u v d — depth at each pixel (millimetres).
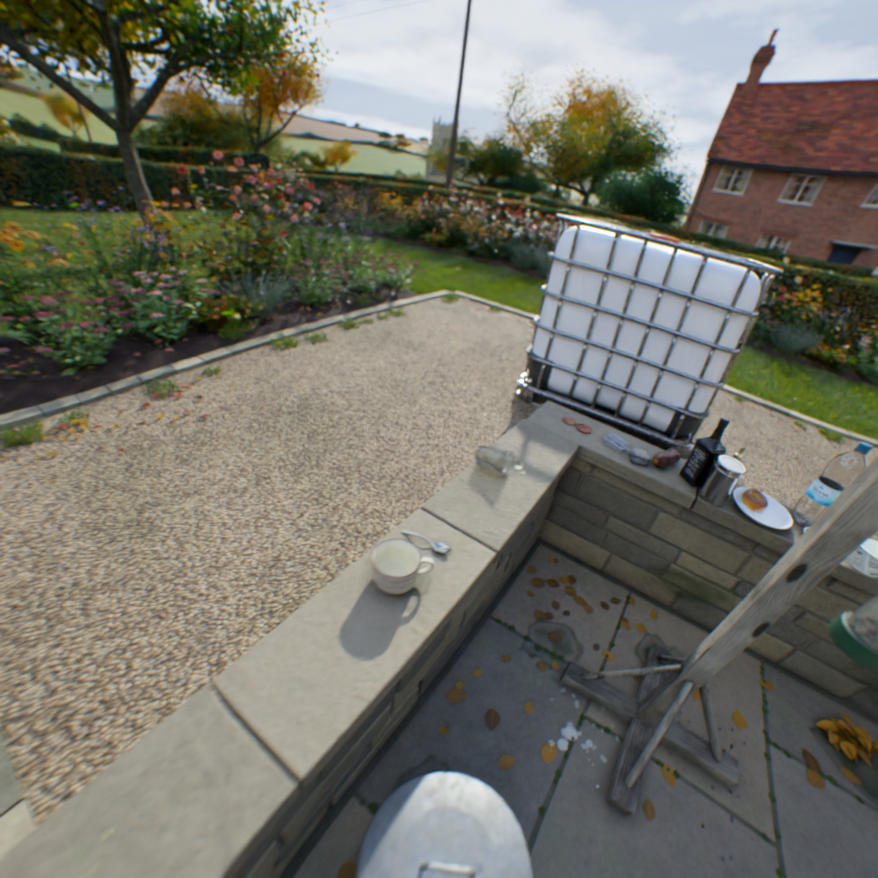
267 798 548
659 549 1526
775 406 3428
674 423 2341
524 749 1115
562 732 1165
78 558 1323
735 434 2860
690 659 1006
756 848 958
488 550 1041
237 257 3492
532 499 1231
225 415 2211
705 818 996
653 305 2113
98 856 478
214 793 543
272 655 739
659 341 2183
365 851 678
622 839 944
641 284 2099
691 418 2283
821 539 684
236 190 3167
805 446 2875
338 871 842
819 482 1198
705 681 968
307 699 681
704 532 1392
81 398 2124
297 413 2316
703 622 1526
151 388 2355
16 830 768
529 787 1029
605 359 2392
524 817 968
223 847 497
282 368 2765
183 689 1040
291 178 10427
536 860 895
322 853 864
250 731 653
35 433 1811
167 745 582
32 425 1905
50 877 461
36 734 902
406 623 842
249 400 2371
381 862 664
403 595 900
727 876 909
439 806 745
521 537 1453
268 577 1406
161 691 1024
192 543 1470
